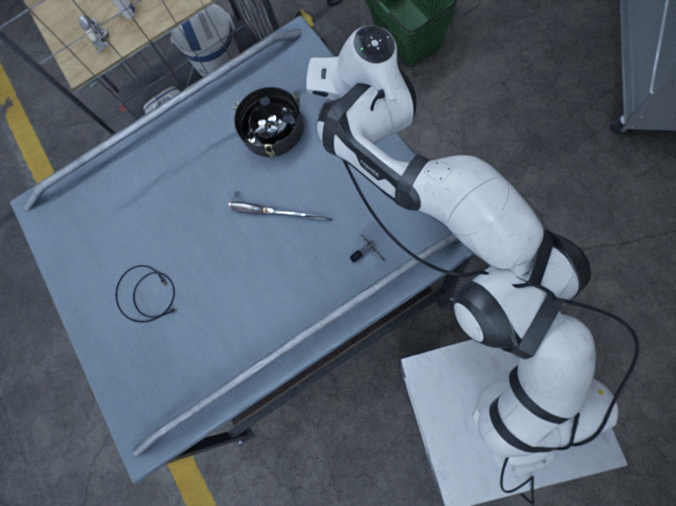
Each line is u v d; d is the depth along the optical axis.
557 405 0.731
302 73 1.546
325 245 1.371
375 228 1.363
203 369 1.321
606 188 2.194
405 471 1.986
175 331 1.363
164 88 2.470
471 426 1.204
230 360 1.317
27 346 2.392
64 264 1.476
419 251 1.326
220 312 1.360
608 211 2.164
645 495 1.843
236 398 1.286
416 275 1.308
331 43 2.637
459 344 1.264
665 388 1.934
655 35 2.172
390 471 1.994
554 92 2.364
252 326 1.335
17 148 2.747
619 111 2.288
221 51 2.265
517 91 2.394
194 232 1.442
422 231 1.341
